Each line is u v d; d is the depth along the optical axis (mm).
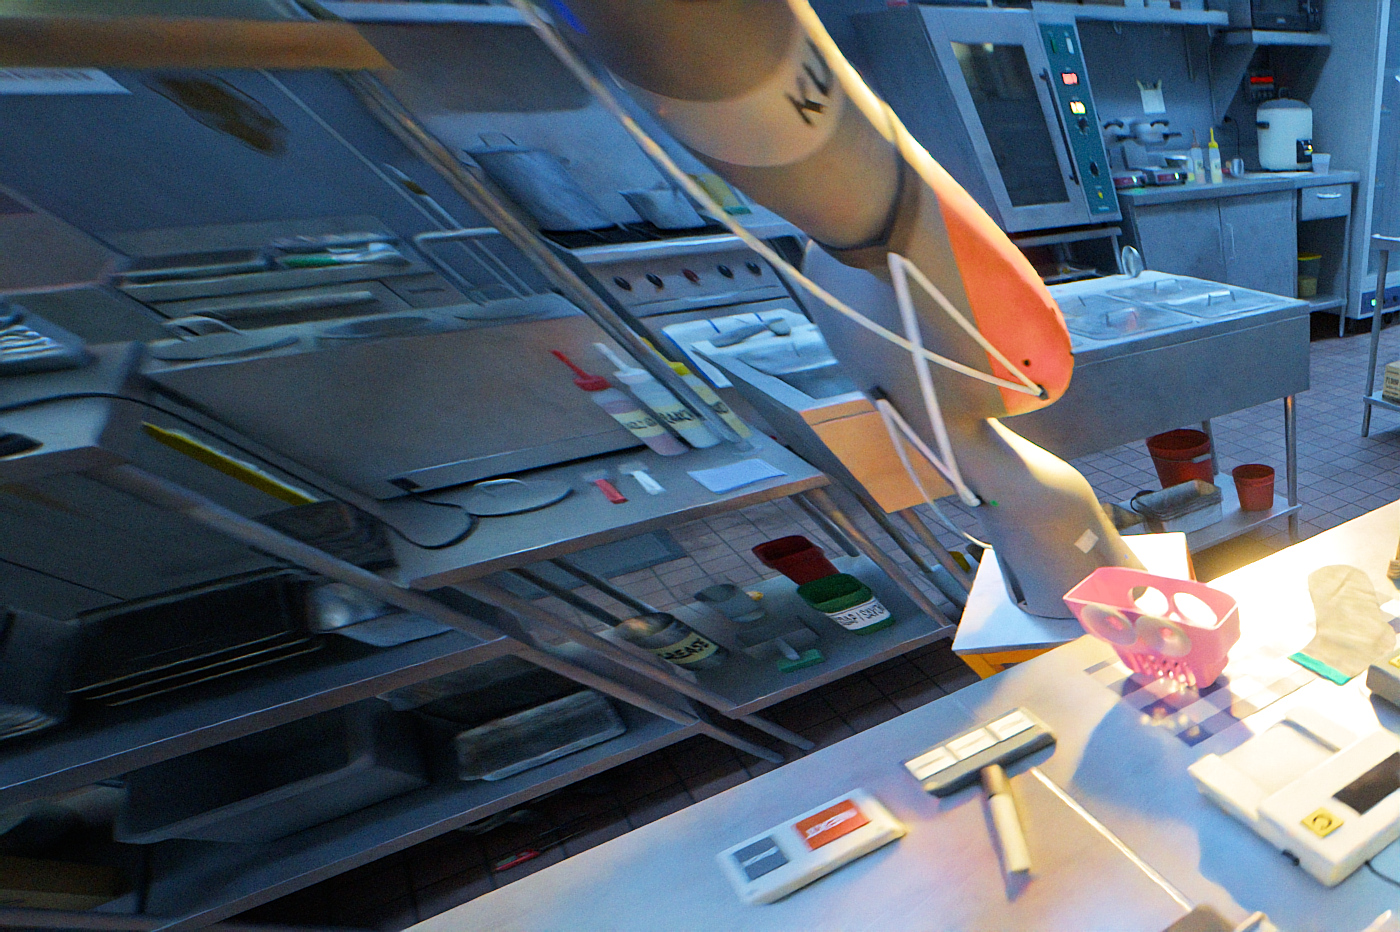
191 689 897
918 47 1986
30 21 540
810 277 439
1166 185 2802
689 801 1432
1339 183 3226
